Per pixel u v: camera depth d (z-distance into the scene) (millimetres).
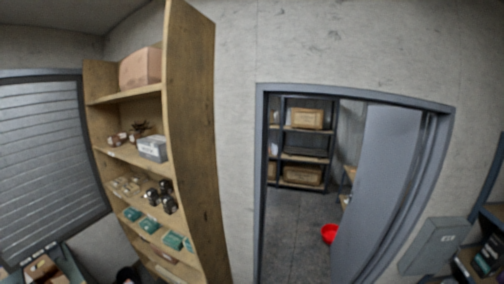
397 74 421
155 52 453
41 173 518
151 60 446
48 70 486
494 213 235
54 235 539
